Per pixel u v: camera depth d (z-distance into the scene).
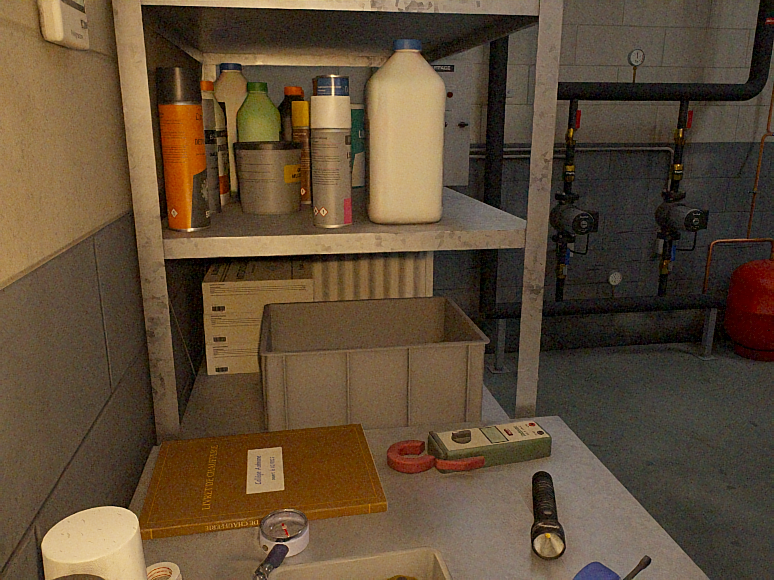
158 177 1.091
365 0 0.859
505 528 0.754
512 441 0.893
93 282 0.705
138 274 0.918
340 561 0.639
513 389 3.178
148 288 0.909
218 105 1.203
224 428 1.143
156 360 0.938
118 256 0.814
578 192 3.492
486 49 3.216
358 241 0.944
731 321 3.586
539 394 3.120
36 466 0.531
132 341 0.868
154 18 1.058
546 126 0.941
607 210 3.547
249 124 1.211
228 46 1.545
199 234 0.931
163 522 0.742
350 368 1.075
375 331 1.364
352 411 1.096
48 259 0.576
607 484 0.845
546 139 0.946
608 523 0.764
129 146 0.857
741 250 3.749
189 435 1.118
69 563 0.404
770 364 3.506
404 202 1.001
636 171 3.515
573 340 3.725
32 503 0.520
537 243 0.987
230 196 1.350
